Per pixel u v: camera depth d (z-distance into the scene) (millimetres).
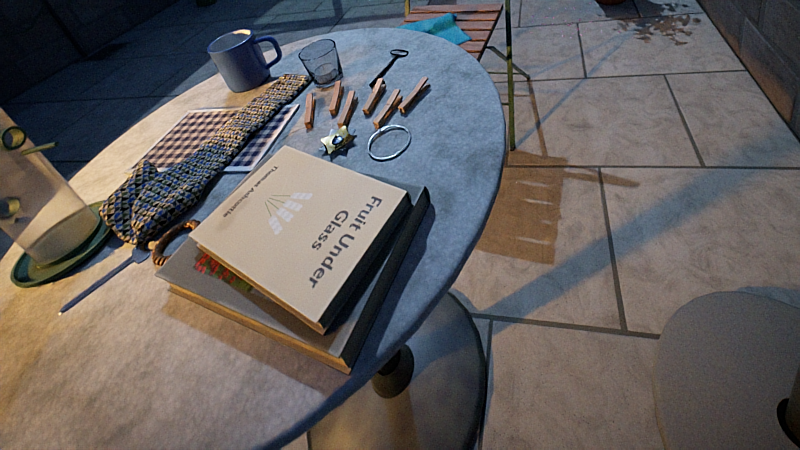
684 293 950
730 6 1647
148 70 2647
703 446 700
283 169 497
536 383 861
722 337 817
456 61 718
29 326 437
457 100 623
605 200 1198
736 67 1573
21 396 376
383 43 830
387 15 2647
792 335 801
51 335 423
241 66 748
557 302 987
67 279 479
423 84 654
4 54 2680
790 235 1013
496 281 1058
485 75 665
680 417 738
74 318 434
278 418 322
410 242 428
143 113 2177
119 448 327
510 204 1249
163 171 607
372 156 549
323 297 349
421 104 632
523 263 1085
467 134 555
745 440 690
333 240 396
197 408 339
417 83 684
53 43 2934
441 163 518
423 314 371
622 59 1761
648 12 2048
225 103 749
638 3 2144
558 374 867
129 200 532
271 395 336
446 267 399
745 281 947
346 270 366
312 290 356
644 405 800
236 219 443
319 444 830
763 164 1195
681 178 1207
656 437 761
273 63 790
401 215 426
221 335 386
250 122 658
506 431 807
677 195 1163
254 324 385
